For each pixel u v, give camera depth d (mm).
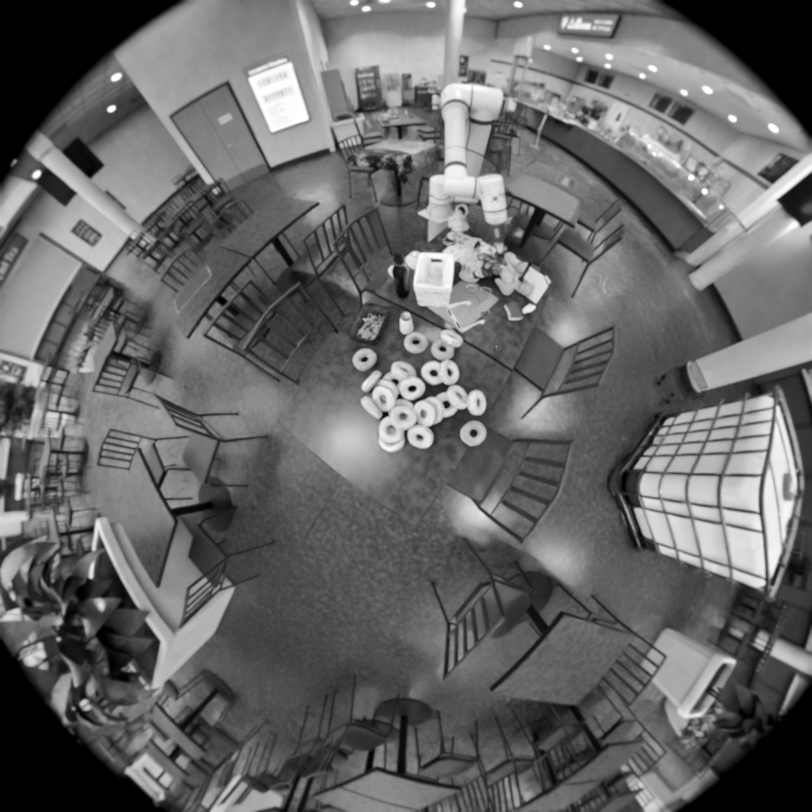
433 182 941
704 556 593
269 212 1205
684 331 1783
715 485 554
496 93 357
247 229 1169
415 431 747
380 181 2331
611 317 1774
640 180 1969
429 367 835
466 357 878
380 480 787
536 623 951
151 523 708
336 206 2187
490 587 834
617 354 1682
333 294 1819
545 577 1291
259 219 1191
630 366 1656
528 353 1181
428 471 792
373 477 789
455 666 520
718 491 513
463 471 1059
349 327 914
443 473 790
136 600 478
